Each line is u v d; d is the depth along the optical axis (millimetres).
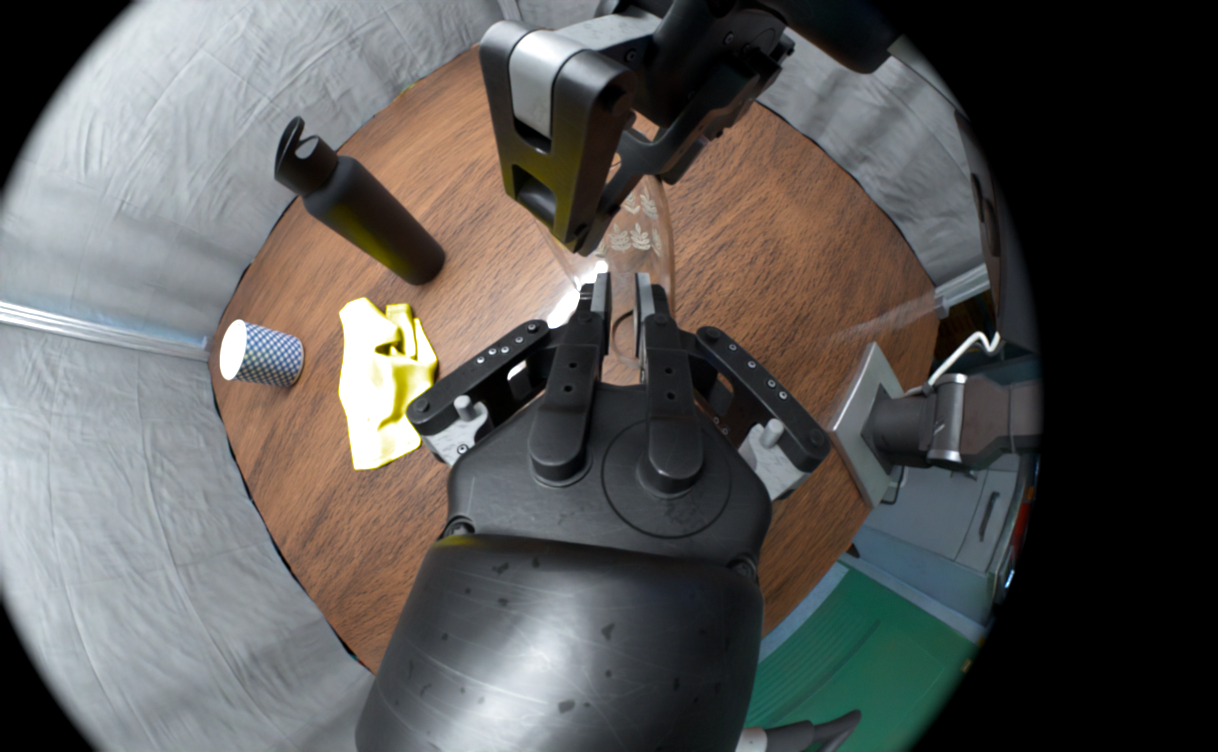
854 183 196
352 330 396
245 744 112
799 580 215
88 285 188
